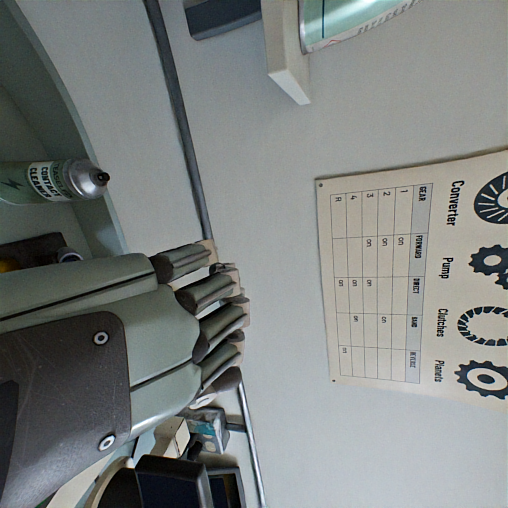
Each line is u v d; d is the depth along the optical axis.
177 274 0.085
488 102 0.393
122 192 0.589
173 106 0.495
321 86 0.426
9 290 0.061
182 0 0.439
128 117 0.524
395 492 0.698
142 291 0.074
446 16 0.379
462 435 0.593
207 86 0.468
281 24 0.229
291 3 0.260
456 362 0.533
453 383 0.551
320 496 0.782
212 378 0.095
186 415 0.582
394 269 0.497
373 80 0.408
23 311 0.060
